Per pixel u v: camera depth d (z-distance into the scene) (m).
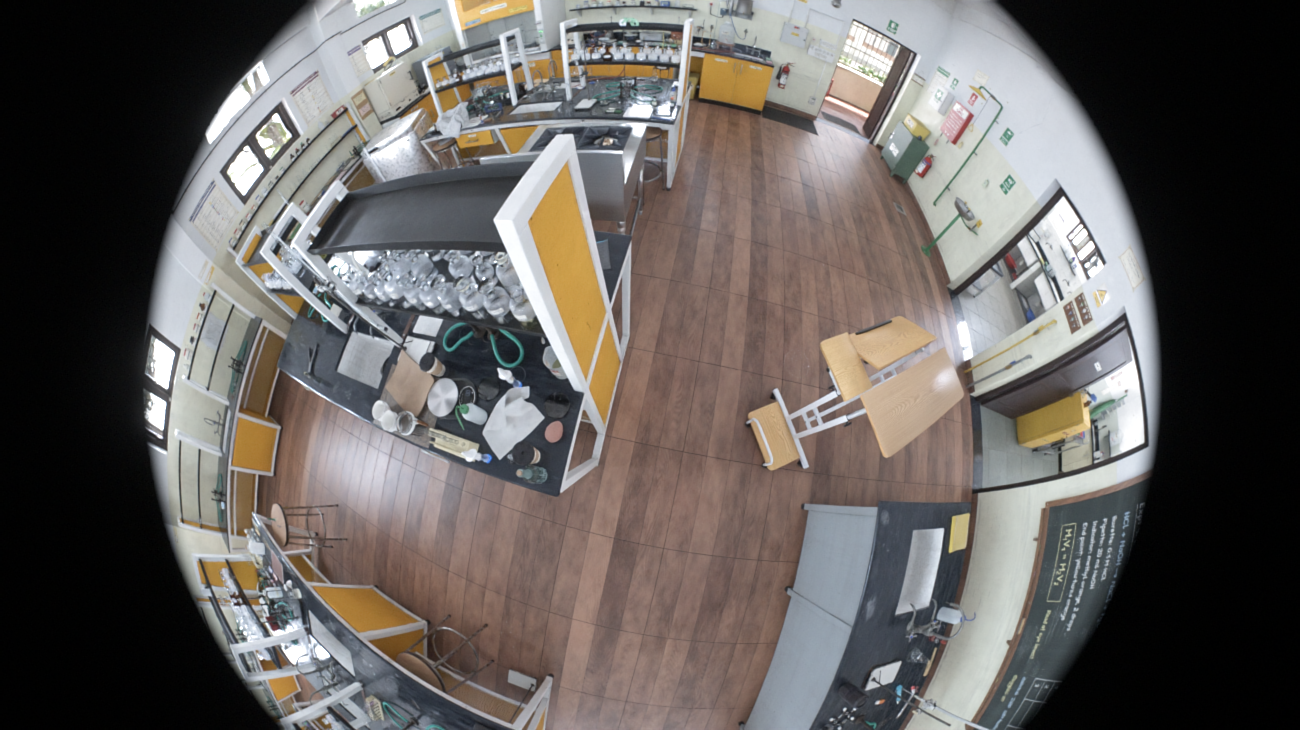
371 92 1.615
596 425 1.628
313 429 1.760
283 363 1.125
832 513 1.406
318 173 1.689
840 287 2.331
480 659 1.339
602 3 2.147
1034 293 2.386
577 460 1.841
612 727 1.210
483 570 1.577
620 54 1.707
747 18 2.177
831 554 1.282
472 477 1.771
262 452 1.356
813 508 1.610
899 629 0.809
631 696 1.324
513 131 1.978
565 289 0.760
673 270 2.299
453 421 1.086
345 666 0.581
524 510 1.726
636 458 1.857
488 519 1.691
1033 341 1.226
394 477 1.720
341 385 1.106
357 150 2.083
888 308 2.298
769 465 1.791
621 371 2.030
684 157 2.824
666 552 1.679
